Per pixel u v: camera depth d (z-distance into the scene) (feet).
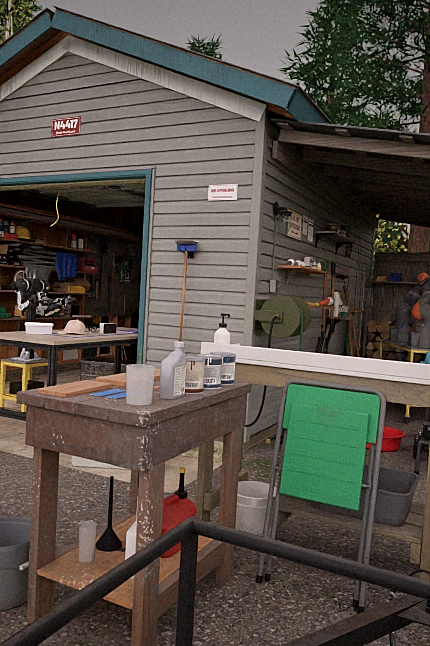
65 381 22.666
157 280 14.988
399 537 7.324
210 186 14.190
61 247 23.584
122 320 29.938
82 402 5.739
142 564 2.995
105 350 28.450
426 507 7.132
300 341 13.995
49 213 22.824
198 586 7.351
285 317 13.390
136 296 30.076
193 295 14.488
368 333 24.429
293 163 15.061
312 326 18.259
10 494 10.188
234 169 13.877
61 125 16.412
